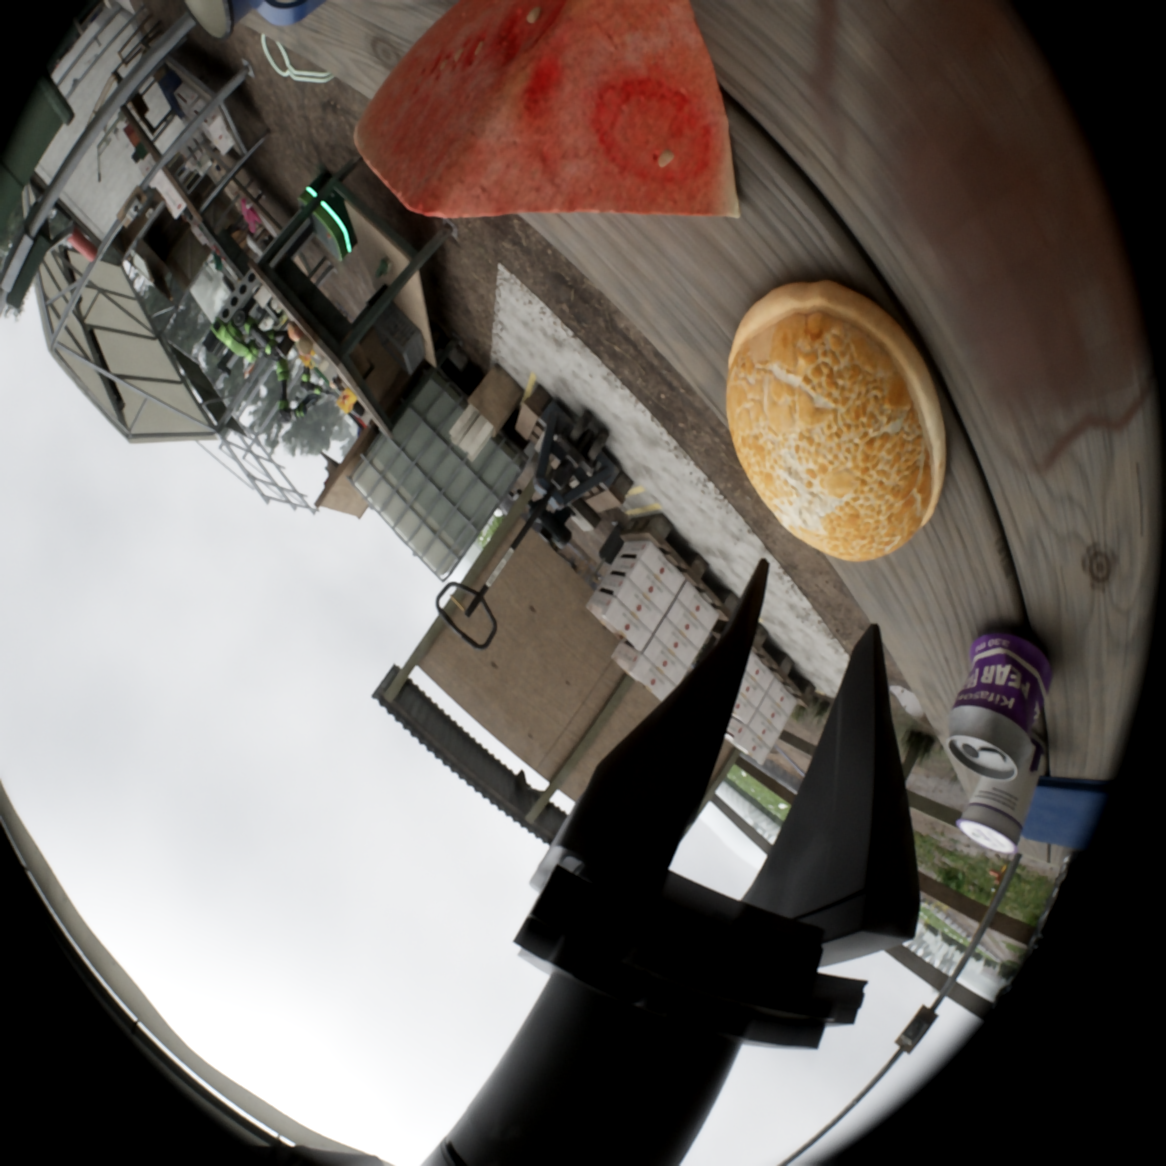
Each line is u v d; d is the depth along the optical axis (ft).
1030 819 0.539
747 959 0.171
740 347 0.575
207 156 12.904
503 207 0.360
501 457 11.118
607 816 0.231
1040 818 0.488
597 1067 0.168
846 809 0.263
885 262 0.351
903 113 0.223
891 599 0.734
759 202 0.433
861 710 0.309
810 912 0.233
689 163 0.396
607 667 11.019
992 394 0.313
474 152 0.323
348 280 14.814
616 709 10.954
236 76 6.063
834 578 5.676
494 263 6.614
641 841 0.221
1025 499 0.326
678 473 7.336
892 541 0.467
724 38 0.304
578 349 6.783
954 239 0.259
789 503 0.531
